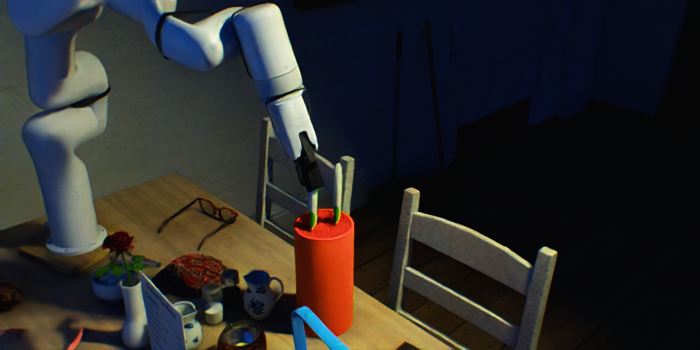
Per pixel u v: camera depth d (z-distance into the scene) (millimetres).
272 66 1016
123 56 2117
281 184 2801
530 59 3887
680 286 2666
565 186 3421
